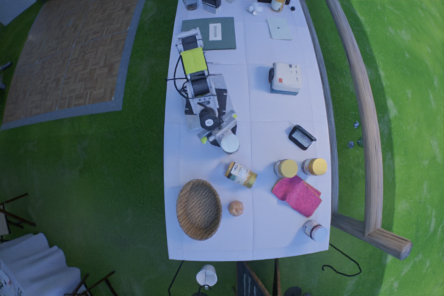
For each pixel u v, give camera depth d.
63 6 1.821
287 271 1.412
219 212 0.700
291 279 1.400
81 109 1.583
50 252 1.274
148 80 1.614
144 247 1.445
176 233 0.753
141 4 1.735
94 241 1.444
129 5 1.736
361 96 0.794
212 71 0.832
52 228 1.449
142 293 1.368
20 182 1.507
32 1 1.878
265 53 0.842
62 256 1.378
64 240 1.437
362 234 0.755
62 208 1.479
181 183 0.777
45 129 1.579
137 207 1.487
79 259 1.415
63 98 1.605
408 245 0.473
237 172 0.707
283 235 0.748
